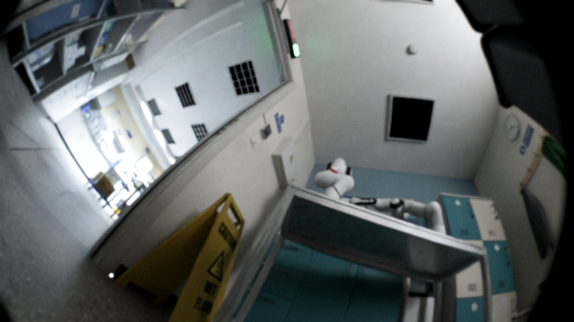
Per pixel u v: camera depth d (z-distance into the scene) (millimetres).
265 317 907
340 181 998
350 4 1208
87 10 432
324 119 2286
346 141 2336
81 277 229
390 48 1328
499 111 813
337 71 1798
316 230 894
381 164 2274
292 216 903
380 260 829
